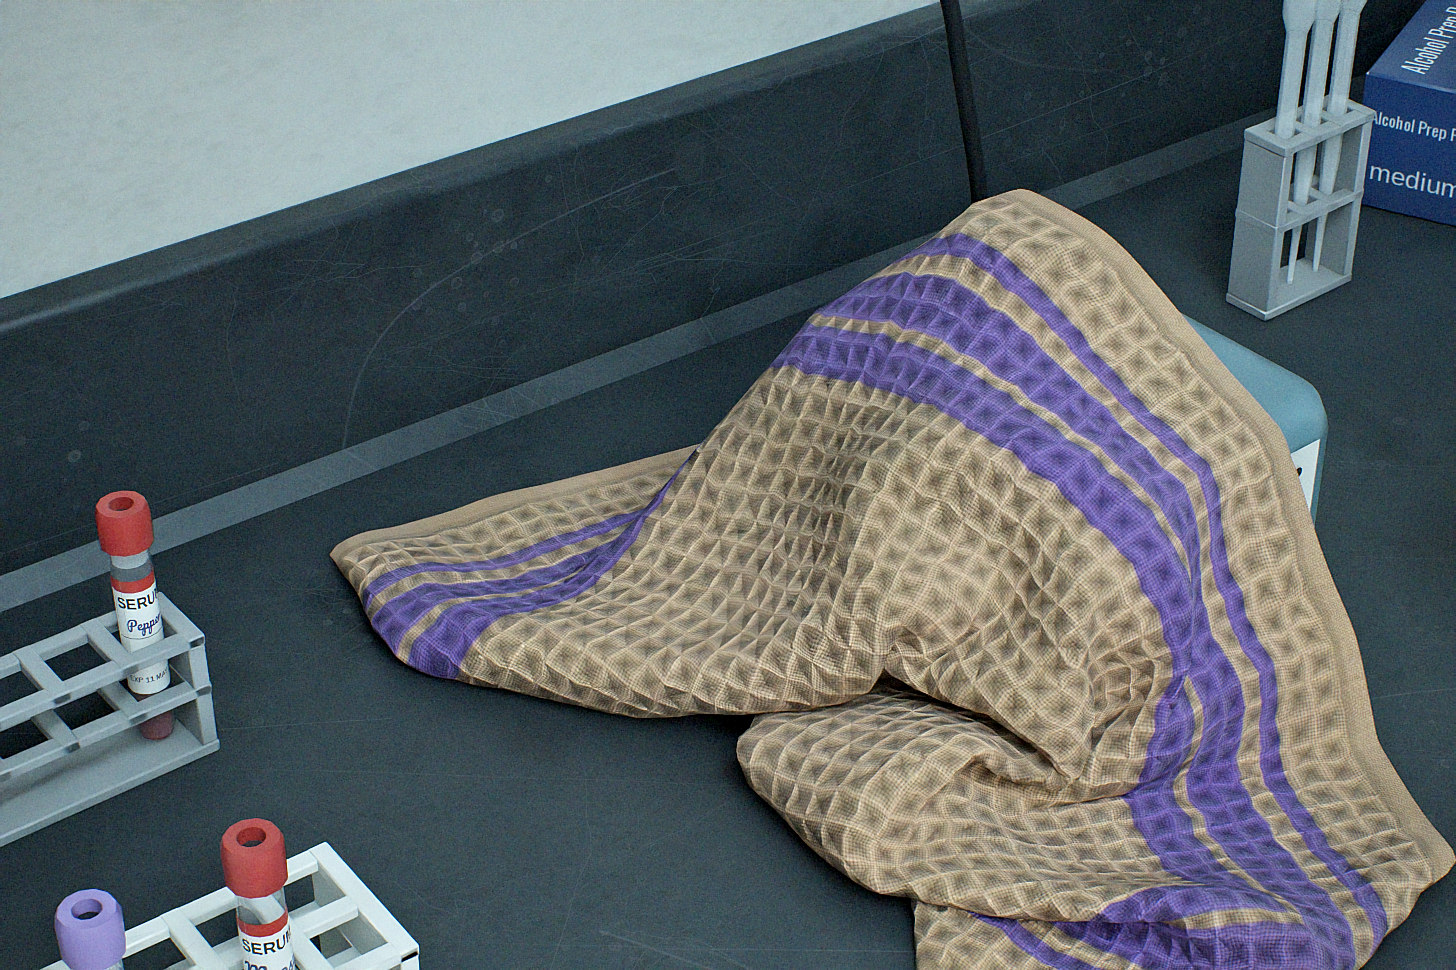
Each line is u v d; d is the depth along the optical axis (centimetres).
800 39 103.1
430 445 97.7
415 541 91.3
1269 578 82.4
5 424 87.4
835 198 105.1
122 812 81.3
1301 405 84.4
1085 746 78.8
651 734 84.2
